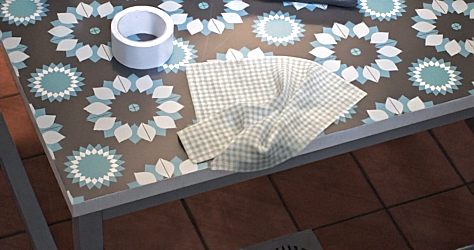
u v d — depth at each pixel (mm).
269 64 2029
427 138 2929
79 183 1827
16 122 2894
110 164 1857
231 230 2699
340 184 2811
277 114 1927
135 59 1992
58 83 1973
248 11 2121
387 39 2090
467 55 2073
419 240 2708
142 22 2051
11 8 2095
